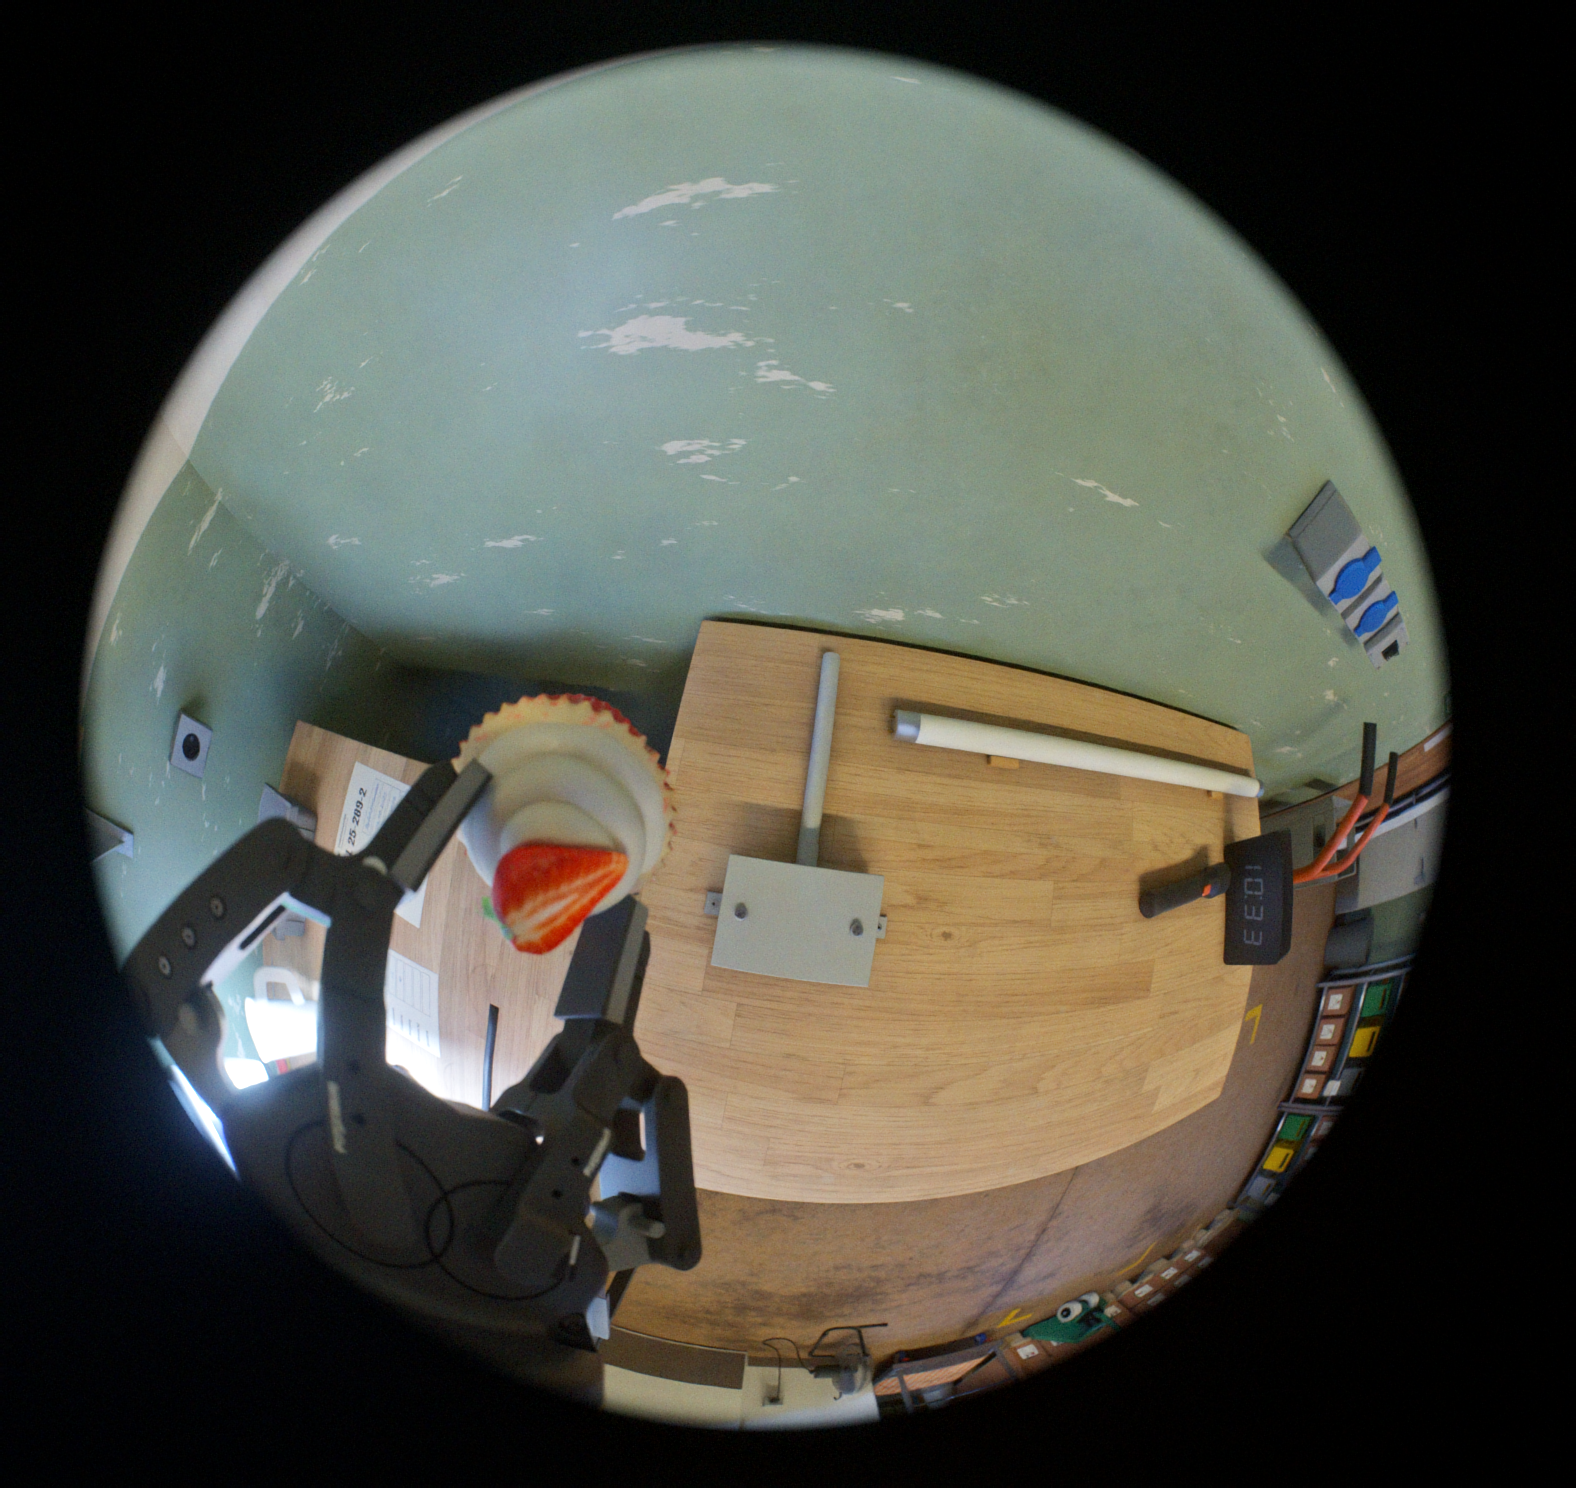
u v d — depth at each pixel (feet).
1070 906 1.016
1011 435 0.602
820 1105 0.875
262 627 1.093
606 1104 0.216
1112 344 0.328
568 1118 0.177
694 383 0.635
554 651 1.860
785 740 1.218
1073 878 1.043
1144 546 0.701
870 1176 0.772
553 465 0.843
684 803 1.168
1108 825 1.086
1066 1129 0.743
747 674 1.290
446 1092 0.883
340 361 0.359
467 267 0.296
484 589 1.400
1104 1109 0.742
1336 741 0.831
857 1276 2.027
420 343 0.428
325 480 0.726
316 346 0.266
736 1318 1.658
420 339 0.418
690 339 0.540
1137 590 0.837
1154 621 0.910
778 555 1.096
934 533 0.909
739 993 0.996
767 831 1.136
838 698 1.255
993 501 0.769
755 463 0.817
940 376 0.536
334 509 0.870
